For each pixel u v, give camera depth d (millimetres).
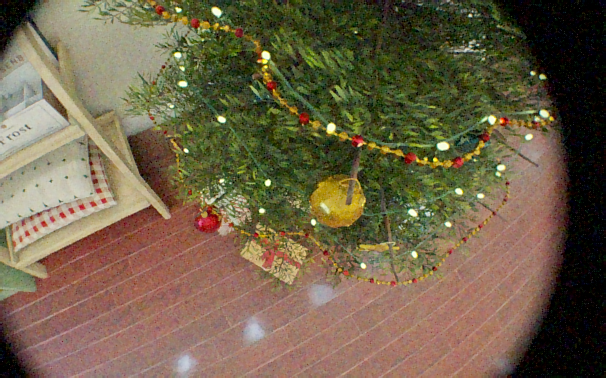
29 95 559
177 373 841
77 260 953
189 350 867
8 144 519
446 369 855
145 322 892
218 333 889
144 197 861
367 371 856
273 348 878
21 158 536
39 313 880
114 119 955
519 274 970
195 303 920
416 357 871
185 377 838
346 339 891
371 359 869
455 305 932
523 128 1221
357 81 265
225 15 299
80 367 827
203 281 945
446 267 979
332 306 928
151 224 1008
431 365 861
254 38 325
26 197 693
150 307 909
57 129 566
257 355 869
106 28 704
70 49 697
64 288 916
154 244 984
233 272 958
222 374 845
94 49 739
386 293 945
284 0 368
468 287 954
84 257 958
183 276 949
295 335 893
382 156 368
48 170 710
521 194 1093
